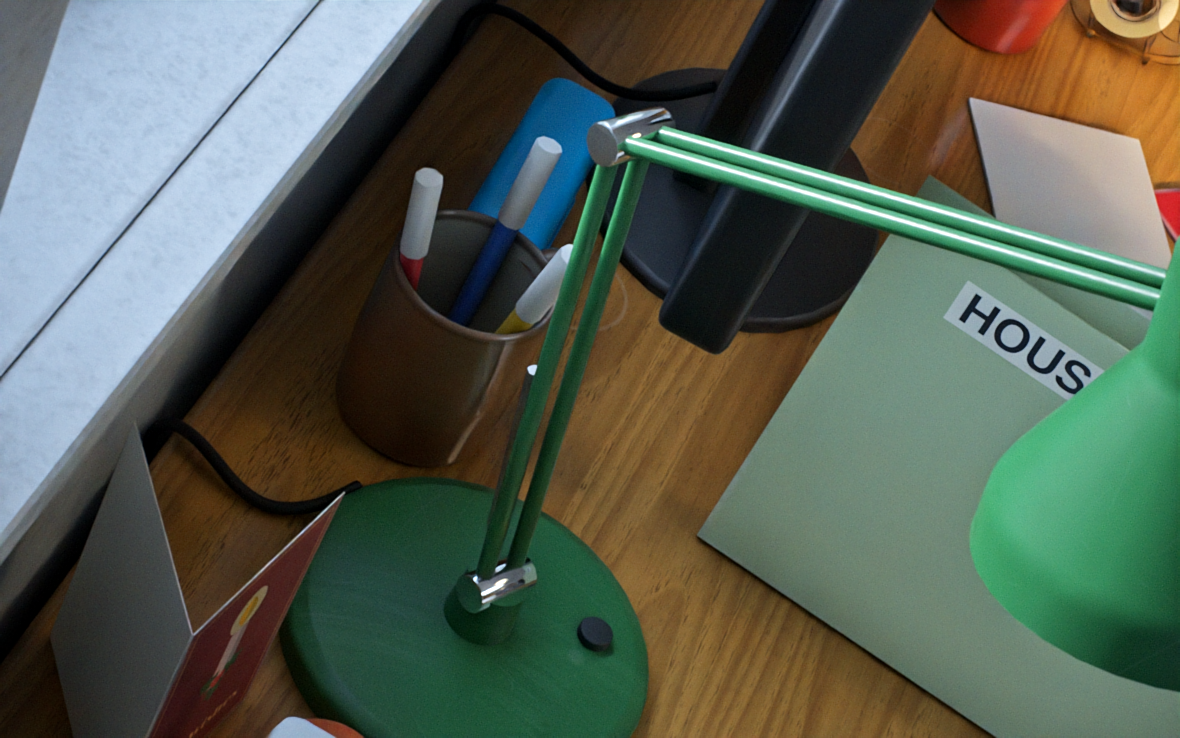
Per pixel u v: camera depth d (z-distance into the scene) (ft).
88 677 3.626
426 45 4.873
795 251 4.864
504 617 3.929
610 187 3.515
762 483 4.279
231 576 3.966
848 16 3.720
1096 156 5.464
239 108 3.388
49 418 2.948
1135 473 2.860
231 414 4.172
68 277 3.094
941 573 4.230
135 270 3.140
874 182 5.162
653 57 5.161
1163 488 2.845
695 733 4.099
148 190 3.234
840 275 4.888
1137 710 4.204
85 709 3.637
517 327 4.064
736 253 4.017
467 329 4.022
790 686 4.234
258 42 3.484
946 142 5.334
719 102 4.734
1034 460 2.971
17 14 2.275
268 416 4.198
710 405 4.586
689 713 4.121
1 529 2.826
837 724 4.218
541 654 3.996
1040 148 5.415
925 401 4.124
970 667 4.277
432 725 3.844
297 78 3.466
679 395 4.573
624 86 5.069
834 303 4.840
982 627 4.242
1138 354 2.925
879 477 4.202
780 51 4.633
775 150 3.888
